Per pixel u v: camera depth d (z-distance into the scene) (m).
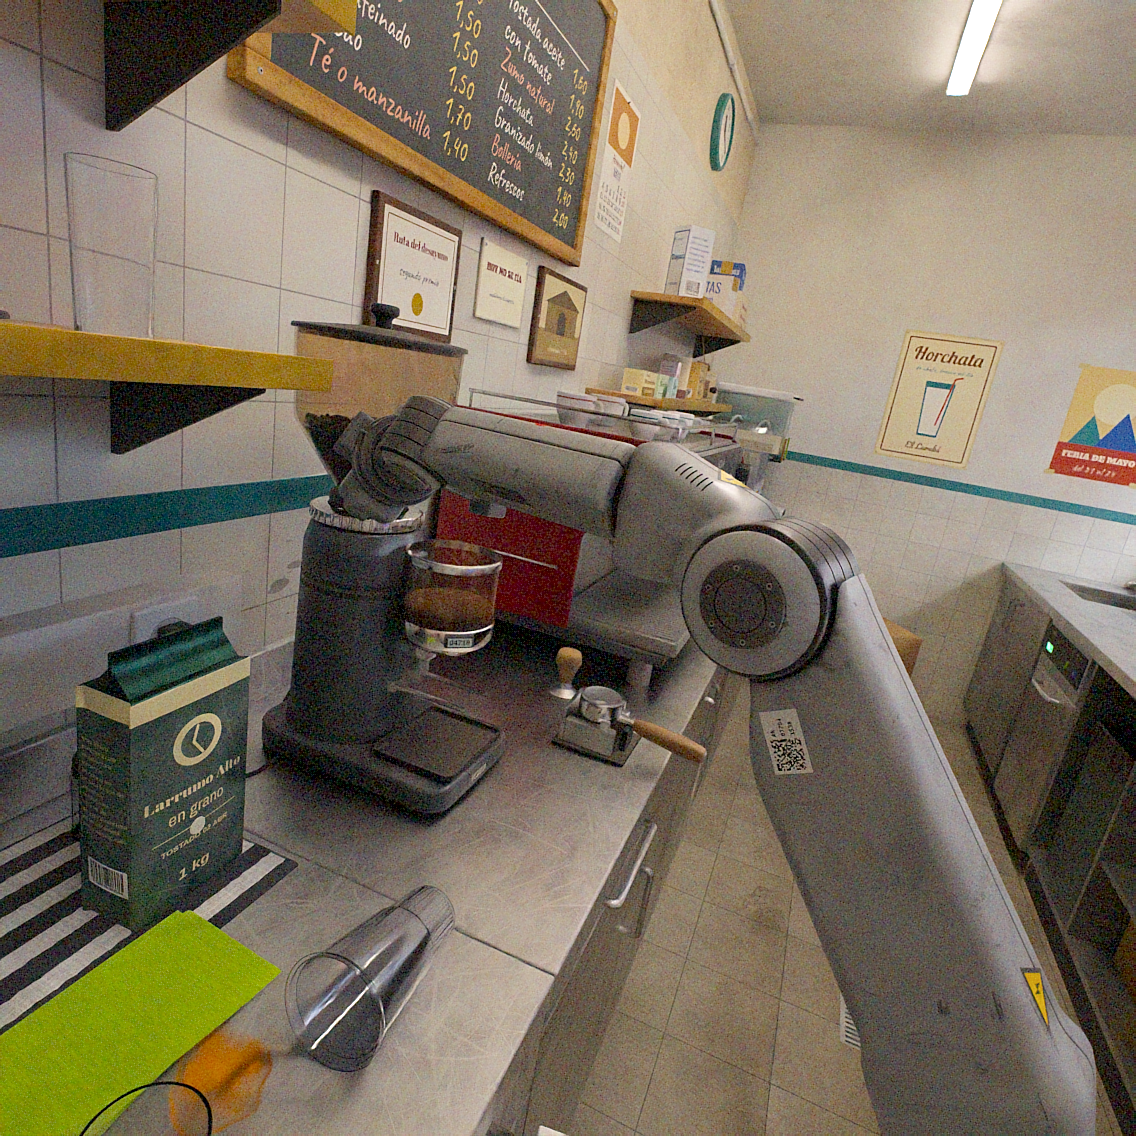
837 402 3.624
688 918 2.031
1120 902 1.948
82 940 0.628
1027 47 2.460
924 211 3.324
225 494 0.933
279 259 0.925
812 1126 1.498
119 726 0.589
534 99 1.383
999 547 3.474
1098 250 3.112
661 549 0.329
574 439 0.356
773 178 3.534
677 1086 1.537
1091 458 3.265
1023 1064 0.257
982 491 3.453
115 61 0.667
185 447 0.862
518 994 0.646
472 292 1.384
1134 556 3.276
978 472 3.449
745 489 0.329
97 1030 0.552
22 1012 0.558
